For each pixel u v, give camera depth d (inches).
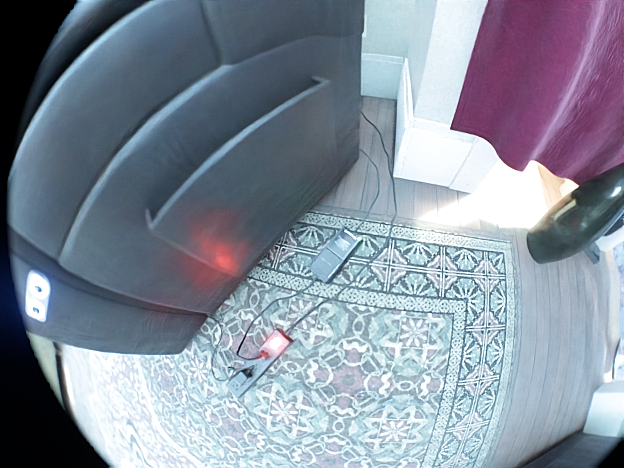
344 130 18.56
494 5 6.11
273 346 15.11
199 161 8.35
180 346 12.30
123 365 9.99
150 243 7.32
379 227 22.73
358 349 16.53
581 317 14.63
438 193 25.33
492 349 15.39
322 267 18.94
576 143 11.70
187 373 13.13
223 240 10.89
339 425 12.34
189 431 8.46
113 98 2.68
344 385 14.68
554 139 13.30
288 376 14.89
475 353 15.47
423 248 21.47
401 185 25.88
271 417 12.26
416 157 22.56
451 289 19.14
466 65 12.23
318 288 19.45
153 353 8.91
